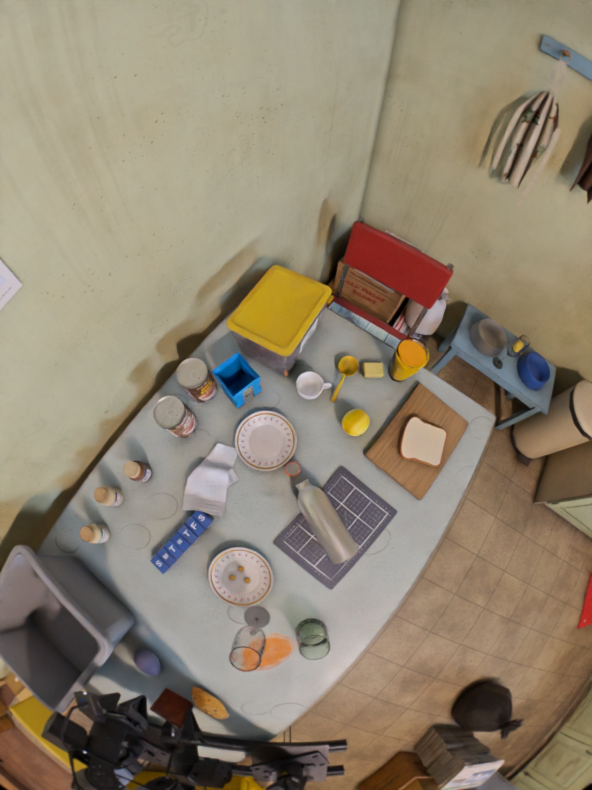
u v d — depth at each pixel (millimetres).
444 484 672
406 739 732
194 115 400
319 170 859
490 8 294
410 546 612
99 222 400
